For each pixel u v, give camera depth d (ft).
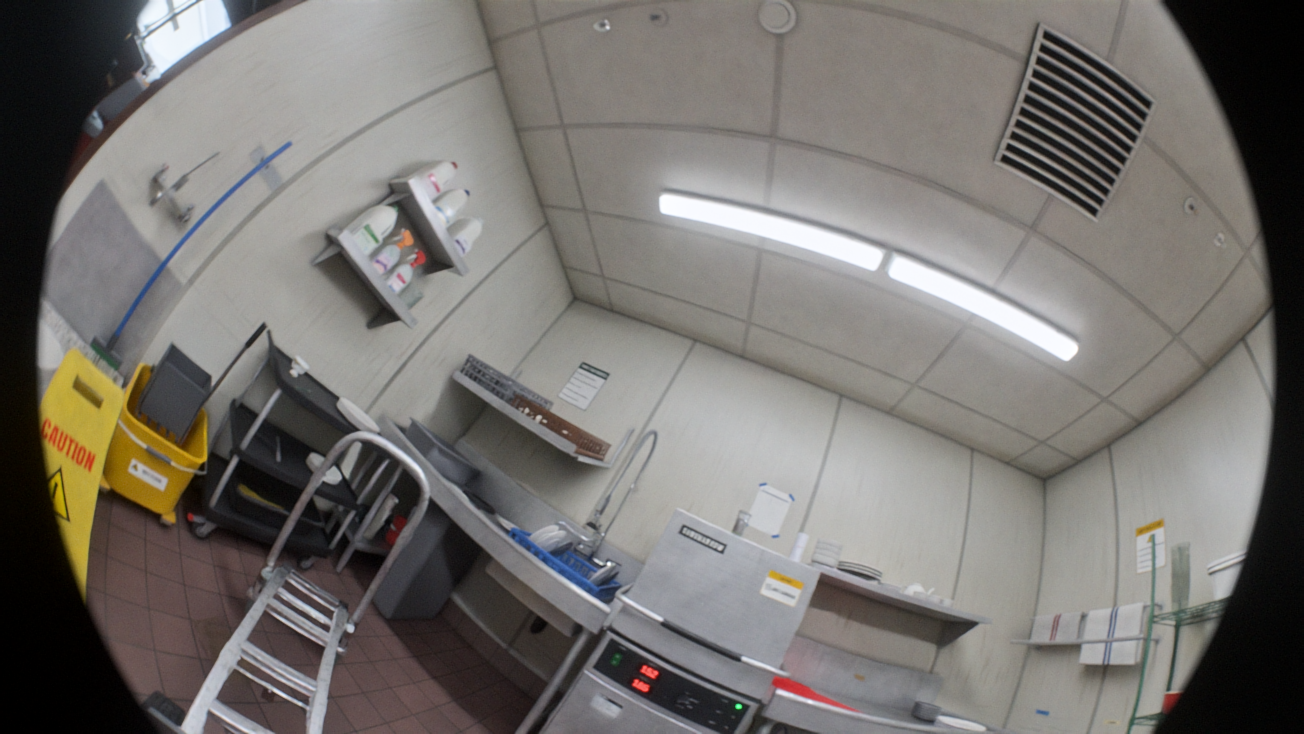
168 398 1.327
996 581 4.132
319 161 2.893
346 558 3.916
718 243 5.992
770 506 6.166
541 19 3.626
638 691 2.856
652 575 3.724
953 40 1.738
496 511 6.414
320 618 2.142
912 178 3.282
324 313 3.857
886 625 4.367
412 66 3.370
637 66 3.900
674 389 7.984
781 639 3.065
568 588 3.564
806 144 3.786
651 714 2.669
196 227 1.458
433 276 5.655
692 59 3.515
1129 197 1.216
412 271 5.192
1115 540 2.104
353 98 2.866
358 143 3.316
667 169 5.232
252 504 2.284
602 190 6.281
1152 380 1.843
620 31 3.498
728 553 3.791
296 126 2.325
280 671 0.966
